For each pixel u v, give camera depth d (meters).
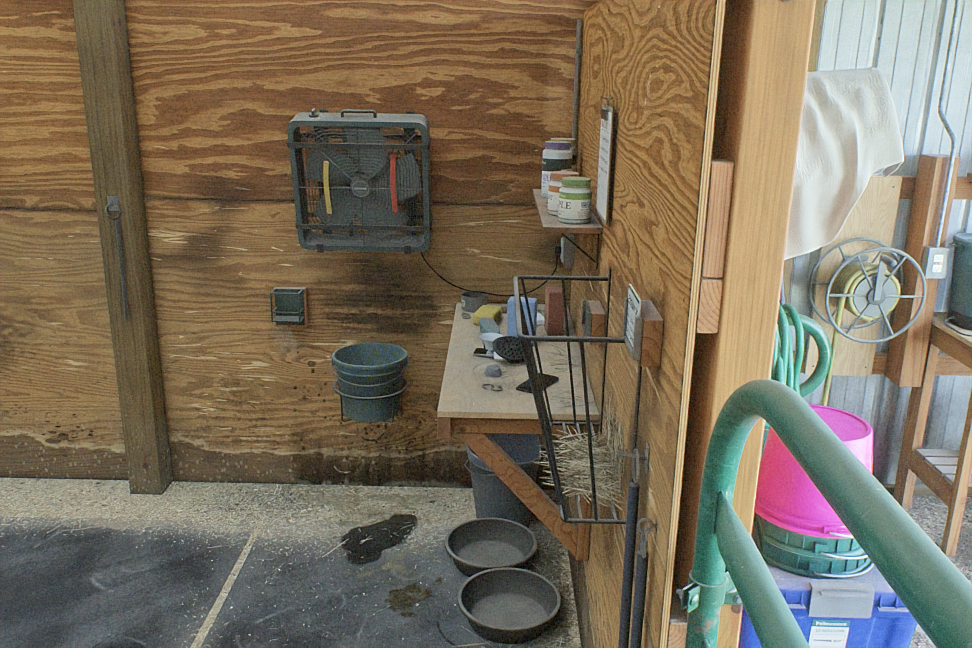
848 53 3.250
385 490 3.716
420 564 3.169
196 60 3.239
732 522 1.215
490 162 3.332
